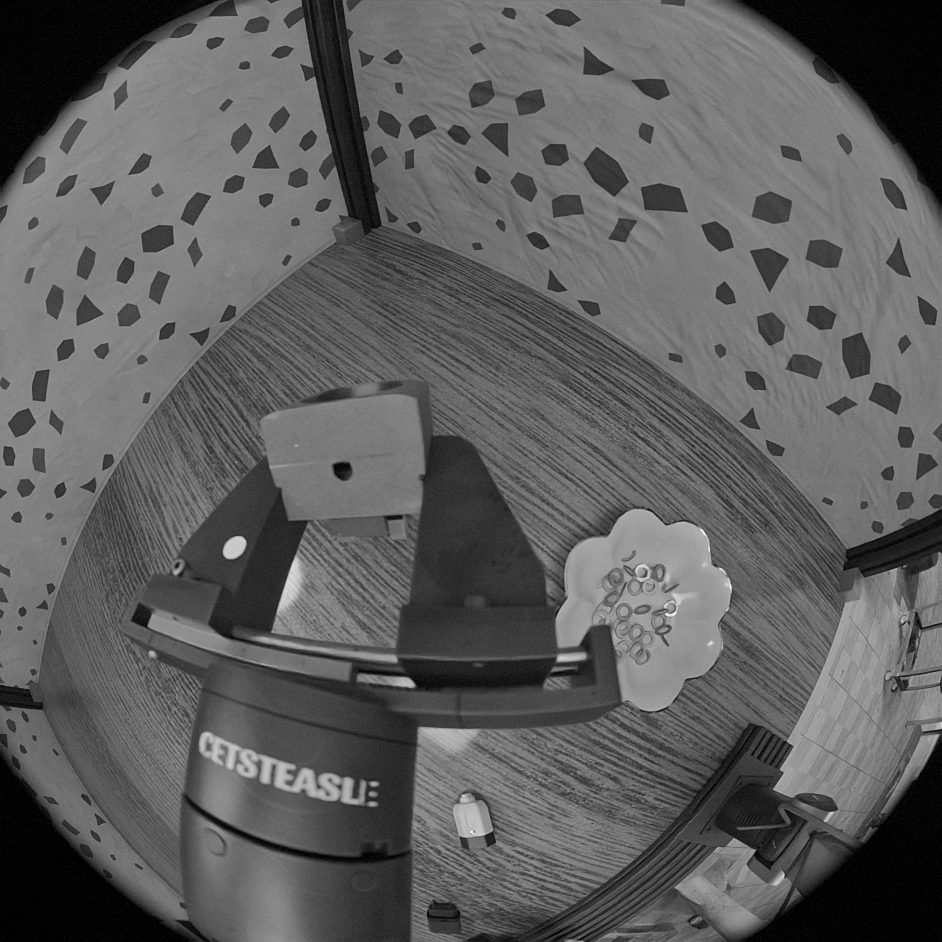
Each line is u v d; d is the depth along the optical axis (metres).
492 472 0.384
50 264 0.130
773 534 0.348
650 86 0.139
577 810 0.250
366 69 0.239
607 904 0.154
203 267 0.364
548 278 0.443
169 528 0.364
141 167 0.165
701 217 0.231
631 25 0.078
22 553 0.218
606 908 0.150
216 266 0.382
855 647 0.812
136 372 0.361
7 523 0.179
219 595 0.080
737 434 0.397
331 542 0.360
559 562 0.350
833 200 0.101
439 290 0.479
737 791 0.199
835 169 0.073
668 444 0.392
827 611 0.301
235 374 0.441
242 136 0.251
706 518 0.360
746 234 0.208
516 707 0.065
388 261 0.509
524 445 0.394
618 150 0.226
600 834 0.232
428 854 0.230
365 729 0.057
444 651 0.070
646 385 0.421
